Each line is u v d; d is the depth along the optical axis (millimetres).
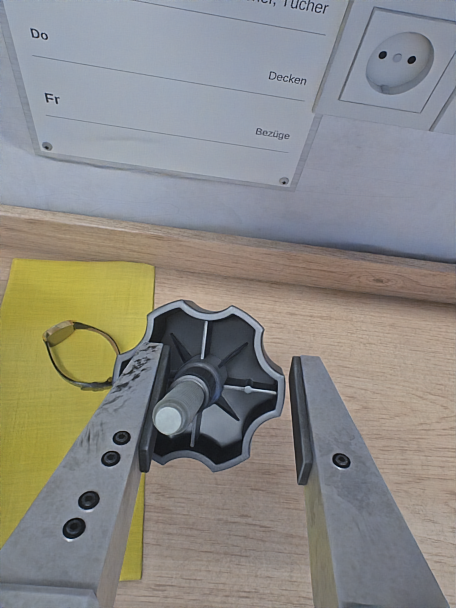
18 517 311
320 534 84
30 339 380
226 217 416
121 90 309
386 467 369
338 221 414
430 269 425
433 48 272
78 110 323
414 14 257
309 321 433
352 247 443
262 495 343
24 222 394
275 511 339
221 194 392
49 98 317
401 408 399
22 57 293
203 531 325
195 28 273
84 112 324
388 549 77
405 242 434
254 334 133
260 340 128
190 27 272
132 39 280
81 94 313
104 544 74
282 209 404
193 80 300
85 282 416
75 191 397
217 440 143
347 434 98
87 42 283
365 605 69
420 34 273
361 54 275
